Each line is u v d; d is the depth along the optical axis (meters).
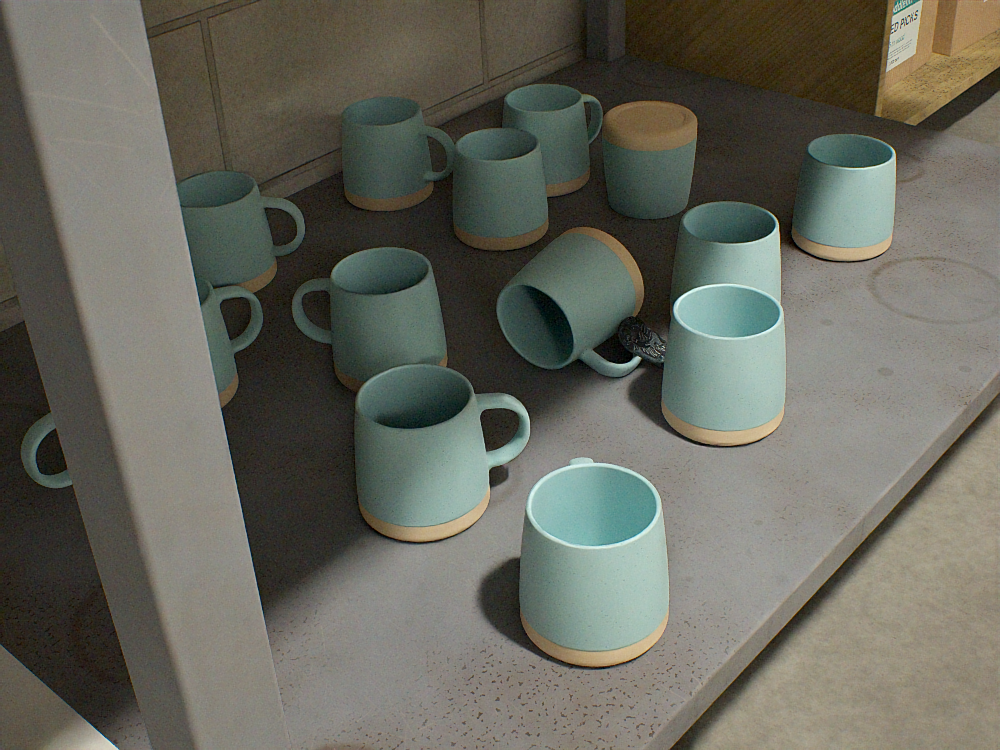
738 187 1.338
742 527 0.885
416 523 0.873
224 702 0.434
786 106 1.518
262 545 0.892
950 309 1.114
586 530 0.833
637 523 0.812
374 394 0.900
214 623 0.417
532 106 1.367
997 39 1.921
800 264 1.194
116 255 0.338
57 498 0.947
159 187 0.342
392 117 1.356
